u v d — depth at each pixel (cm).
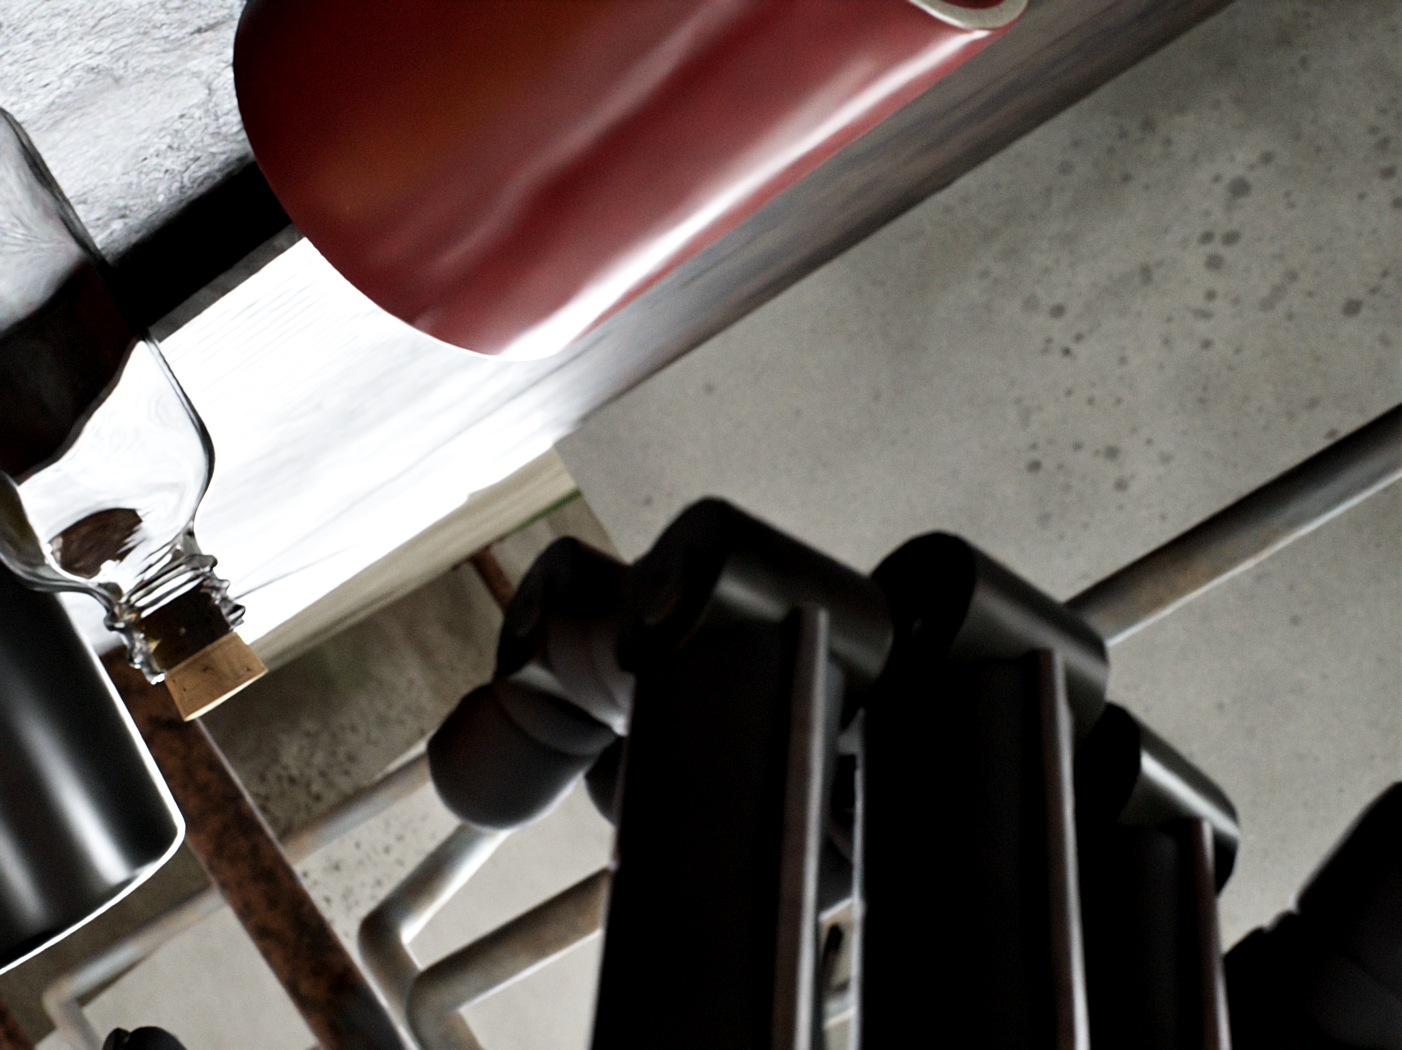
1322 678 172.8
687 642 11.2
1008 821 11.3
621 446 183.4
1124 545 174.8
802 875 10.1
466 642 460.4
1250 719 174.8
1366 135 164.7
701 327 153.9
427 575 417.4
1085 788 12.9
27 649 34.3
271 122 28.4
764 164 27.1
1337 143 165.3
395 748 396.7
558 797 14.5
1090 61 131.1
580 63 25.4
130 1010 274.4
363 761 381.2
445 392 89.0
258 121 28.6
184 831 115.6
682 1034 9.5
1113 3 103.0
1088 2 94.0
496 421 121.5
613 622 12.4
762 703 10.9
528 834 430.8
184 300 43.5
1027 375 174.3
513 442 149.6
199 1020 287.6
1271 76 165.6
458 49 26.1
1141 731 12.9
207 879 310.6
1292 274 167.9
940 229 173.9
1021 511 176.3
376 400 77.0
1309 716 173.6
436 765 14.4
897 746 11.8
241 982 302.9
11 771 33.1
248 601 139.5
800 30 24.6
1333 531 170.6
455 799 14.4
